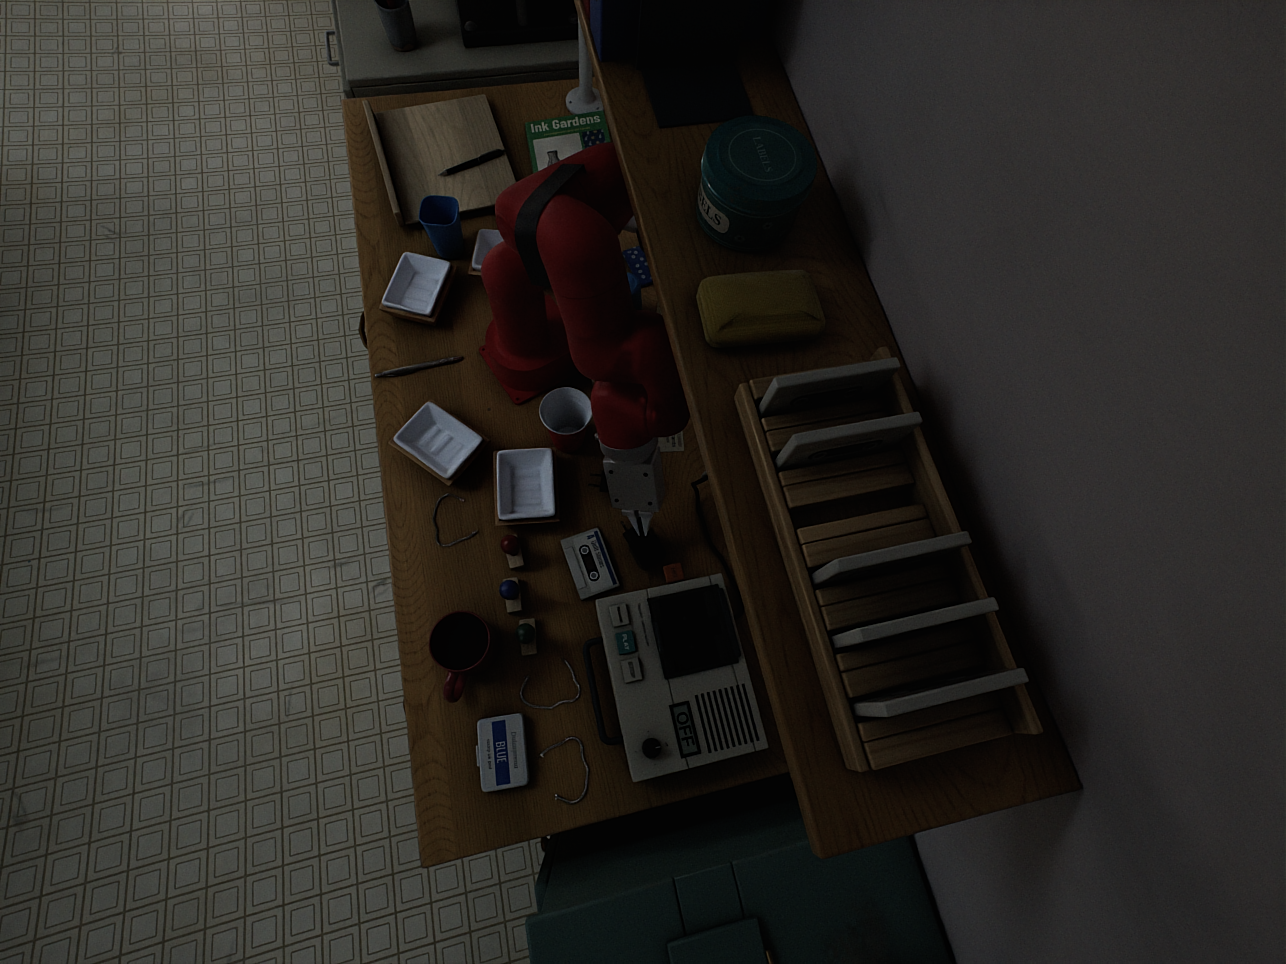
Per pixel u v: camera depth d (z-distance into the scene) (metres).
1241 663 0.333
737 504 0.507
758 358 0.554
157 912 1.415
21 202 1.996
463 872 1.474
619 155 0.632
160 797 1.486
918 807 0.441
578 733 0.905
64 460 1.735
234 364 1.865
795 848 0.705
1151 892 0.420
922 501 0.489
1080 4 0.352
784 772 0.908
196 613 1.625
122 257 1.959
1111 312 0.363
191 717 1.544
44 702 1.537
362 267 1.143
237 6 2.340
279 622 1.631
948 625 0.478
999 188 0.425
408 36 1.300
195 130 2.141
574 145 1.235
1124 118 0.338
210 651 1.597
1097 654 0.419
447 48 1.339
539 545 0.994
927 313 0.523
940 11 0.450
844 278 0.590
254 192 2.076
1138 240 0.341
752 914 0.681
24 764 1.493
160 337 1.878
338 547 1.706
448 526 0.994
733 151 0.540
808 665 0.469
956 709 0.436
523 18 1.320
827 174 0.636
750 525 0.502
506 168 1.214
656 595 0.922
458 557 0.978
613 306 0.652
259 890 1.438
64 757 1.502
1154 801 0.401
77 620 1.602
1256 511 0.312
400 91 1.336
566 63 1.357
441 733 0.893
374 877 1.459
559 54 1.357
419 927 1.433
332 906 1.436
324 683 1.589
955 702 0.438
